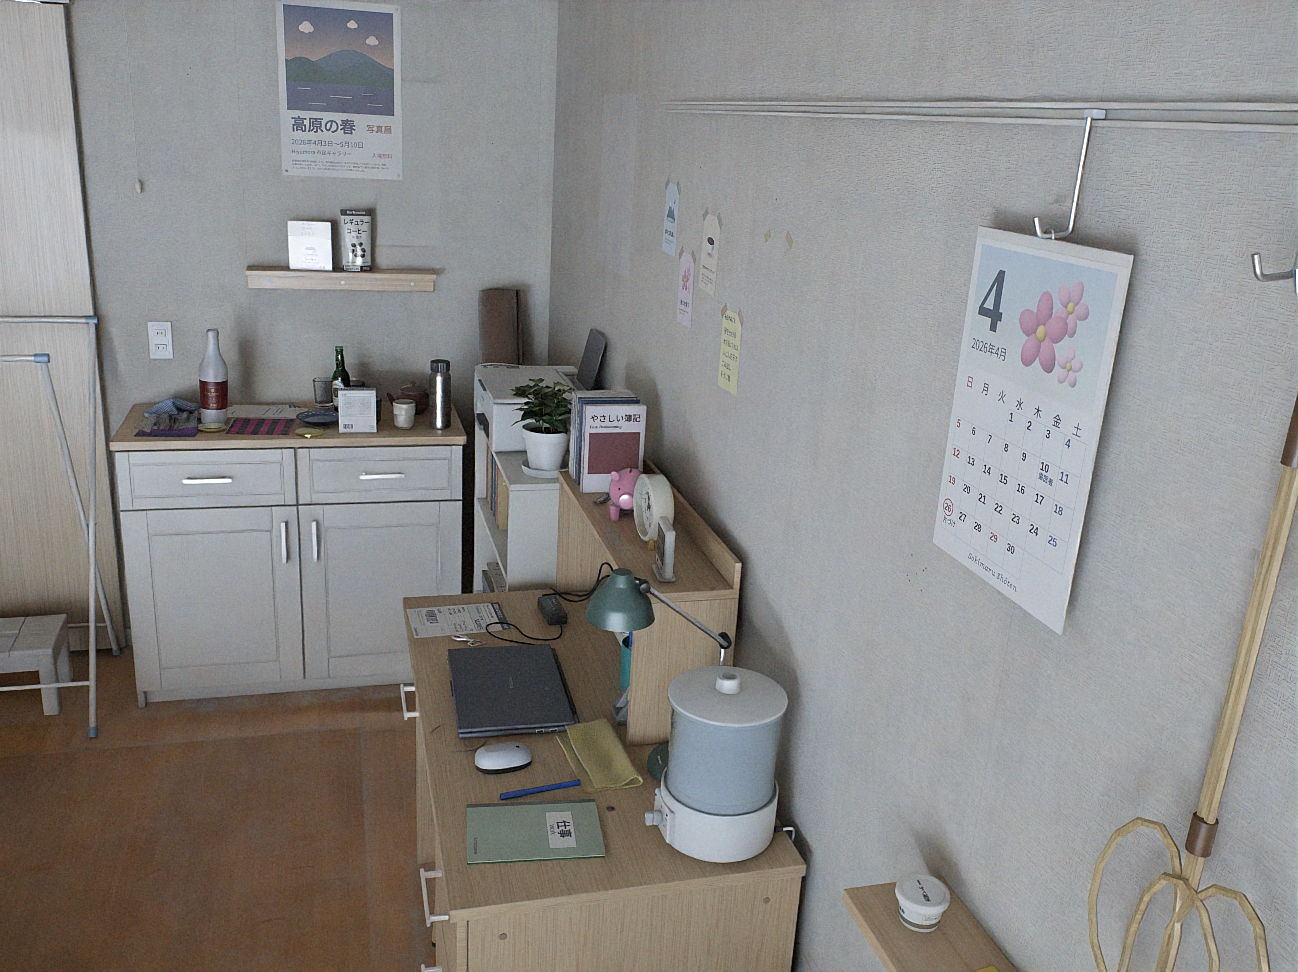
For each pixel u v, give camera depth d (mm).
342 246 3530
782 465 1859
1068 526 1067
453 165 3608
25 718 3333
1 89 3174
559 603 2540
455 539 3511
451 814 1804
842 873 1677
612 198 2930
